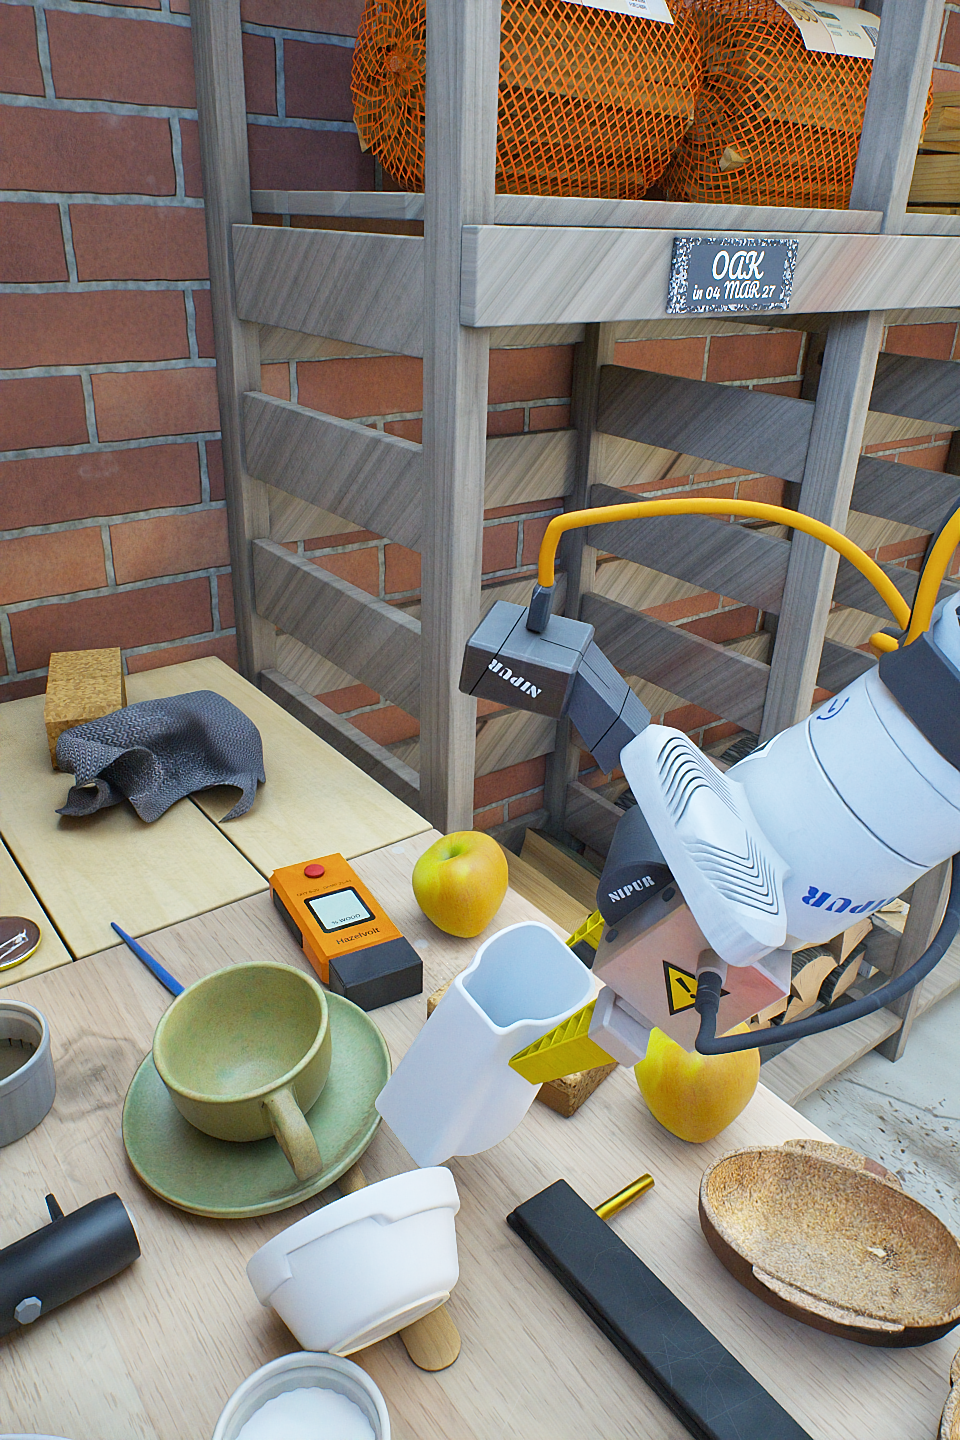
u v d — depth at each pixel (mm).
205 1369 459
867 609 1668
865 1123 1716
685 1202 545
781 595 1185
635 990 405
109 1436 433
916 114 946
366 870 809
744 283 855
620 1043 405
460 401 759
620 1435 440
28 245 933
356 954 677
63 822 857
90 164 939
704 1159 571
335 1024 618
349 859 827
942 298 1041
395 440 855
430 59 689
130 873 796
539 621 392
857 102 1097
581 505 1409
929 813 344
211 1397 449
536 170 912
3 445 982
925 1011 1965
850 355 1038
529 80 836
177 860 813
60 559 1054
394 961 671
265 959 710
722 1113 553
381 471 873
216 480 1124
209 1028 588
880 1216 524
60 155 922
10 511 1007
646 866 403
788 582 1165
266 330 1070
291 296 923
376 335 830
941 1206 1575
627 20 921
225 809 884
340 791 917
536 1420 444
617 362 1411
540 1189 550
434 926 749
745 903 338
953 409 1477
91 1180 546
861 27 1080
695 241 806
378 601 955
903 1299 493
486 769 1514
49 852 818
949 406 1481
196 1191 531
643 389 1277
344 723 1070
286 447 1000
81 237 956
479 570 830
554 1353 471
